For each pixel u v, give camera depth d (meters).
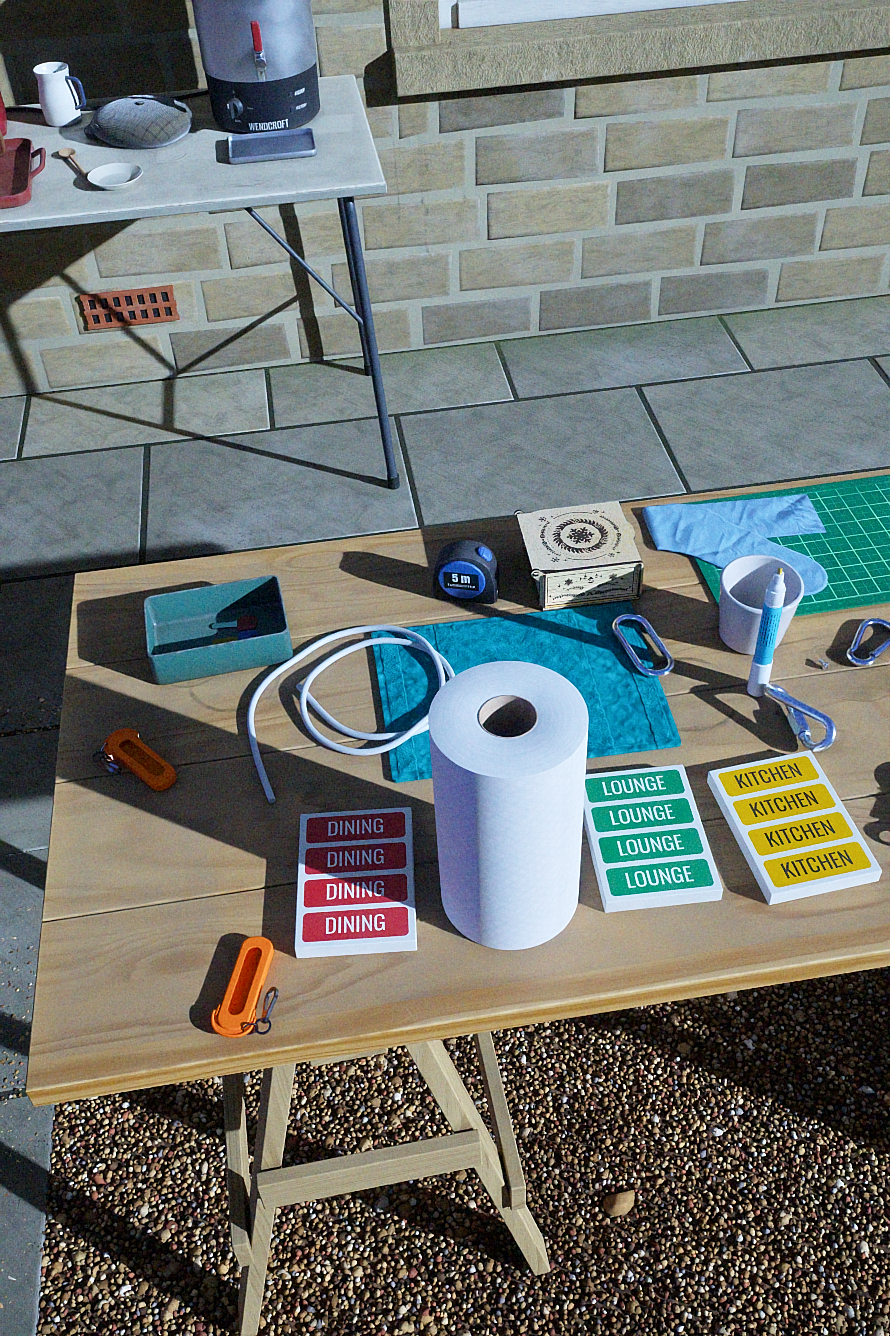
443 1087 1.204
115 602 1.421
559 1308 1.578
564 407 3.047
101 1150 1.749
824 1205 1.657
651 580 1.413
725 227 3.167
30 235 2.906
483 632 1.355
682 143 2.997
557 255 3.148
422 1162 1.267
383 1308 1.586
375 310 3.173
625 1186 1.678
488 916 1.041
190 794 1.211
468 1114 1.263
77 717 1.292
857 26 2.826
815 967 1.058
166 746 1.258
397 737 1.242
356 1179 1.266
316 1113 1.773
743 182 3.093
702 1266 1.604
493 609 1.389
